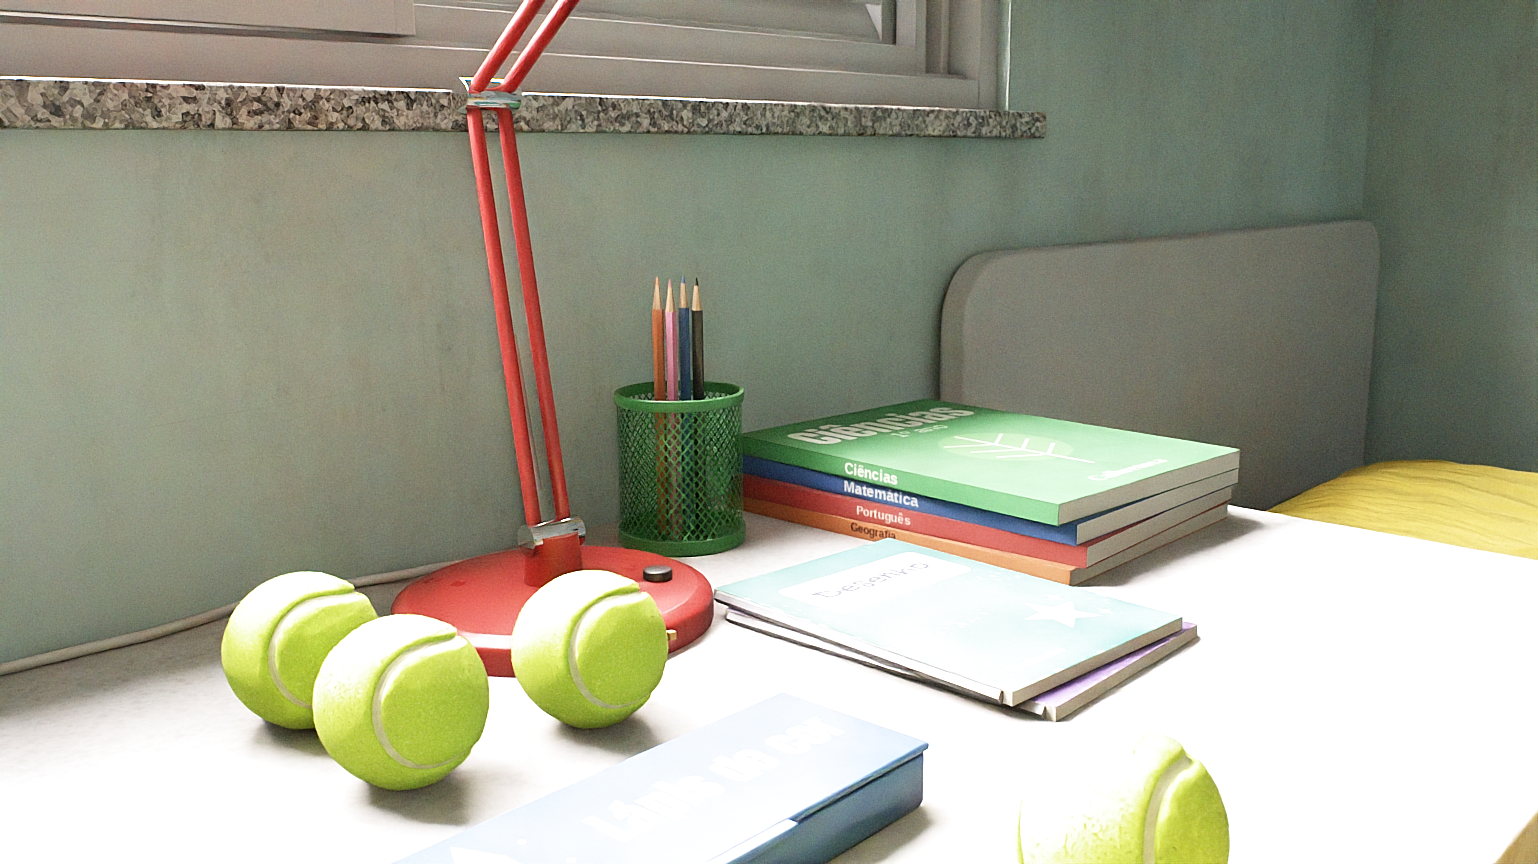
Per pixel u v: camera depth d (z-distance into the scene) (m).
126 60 0.663
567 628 0.542
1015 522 0.779
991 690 0.578
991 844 0.472
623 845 0.422
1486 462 1.741
